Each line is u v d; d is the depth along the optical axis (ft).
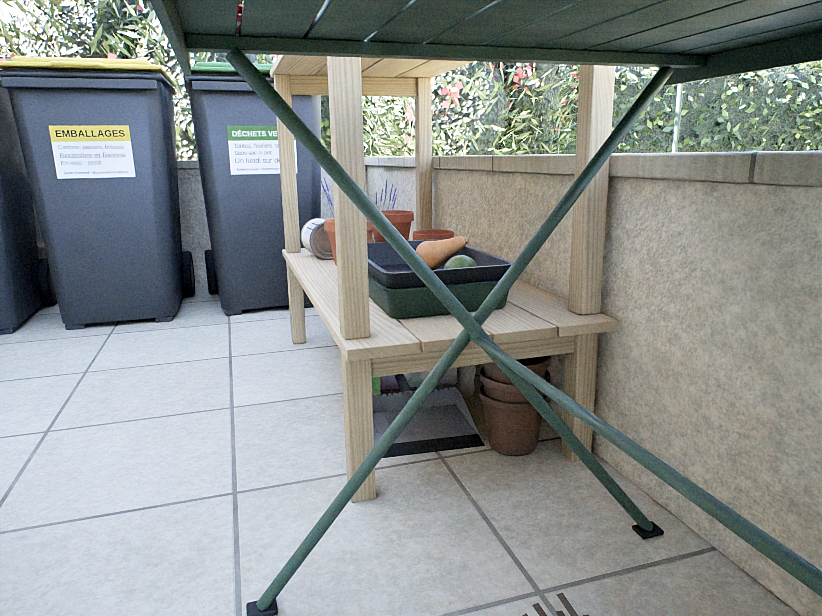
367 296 3.162
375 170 9.029
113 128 6.535
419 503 3.409
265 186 7.238
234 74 6.789
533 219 4.467
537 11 1.736
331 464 3.856
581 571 2.835
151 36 13.197
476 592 2.709
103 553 3.017
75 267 6.813
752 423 2.691
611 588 2.721
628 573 2.816
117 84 6.368
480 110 15.851
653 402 3.332
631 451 1.558
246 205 7.219
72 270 6.813
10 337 6.753
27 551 3.041
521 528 3.167
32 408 4.802
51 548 3.062
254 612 2.570
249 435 4.277
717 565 2.861
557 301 3.956
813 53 2.111
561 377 4.273
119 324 7.219
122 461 3.935
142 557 2.982
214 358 5.938
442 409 4.640
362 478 2.578
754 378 2.659
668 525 3.173
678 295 3.072
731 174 2.624
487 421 3.970
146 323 7.245
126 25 13.854
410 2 1.653
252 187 7.188
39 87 6.187
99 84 6.322
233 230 7.244
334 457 3.945
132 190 6.762
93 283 6.913
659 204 3.149
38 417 4.631
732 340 2.760
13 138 7.116
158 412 4.690
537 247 2.579
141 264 7.005
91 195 6.658
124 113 6.530
